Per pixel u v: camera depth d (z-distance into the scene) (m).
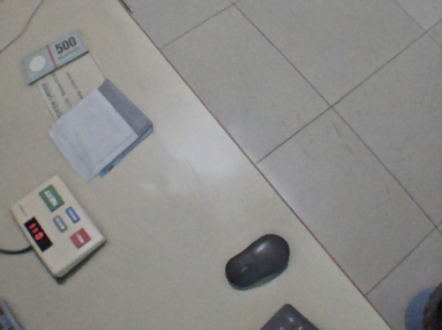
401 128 1.629
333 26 1.800
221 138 0.797
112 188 0.760
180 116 0.812
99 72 0.846
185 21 1.802
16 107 0.818
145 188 0.761
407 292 1.398
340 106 1.661
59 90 0.831
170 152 0.786
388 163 1.577
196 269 0.710
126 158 0.781
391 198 1.527
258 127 1.627
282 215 0.745
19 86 0.836
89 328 0.667
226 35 1.776
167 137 0.797
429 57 1.752
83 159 0.771
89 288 0.693
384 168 1.569
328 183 1.549
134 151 0.786
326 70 1.719
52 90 0.832
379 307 1.381
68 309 0.677
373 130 1.625
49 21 0.896
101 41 0.874
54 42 0.863
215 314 0.682
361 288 1.408
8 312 0.658
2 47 0.866
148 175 0.770
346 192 1.536
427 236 1.473
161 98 0.826
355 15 1.824
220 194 0.758
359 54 1.750
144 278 0.702
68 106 0.818
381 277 1.421
